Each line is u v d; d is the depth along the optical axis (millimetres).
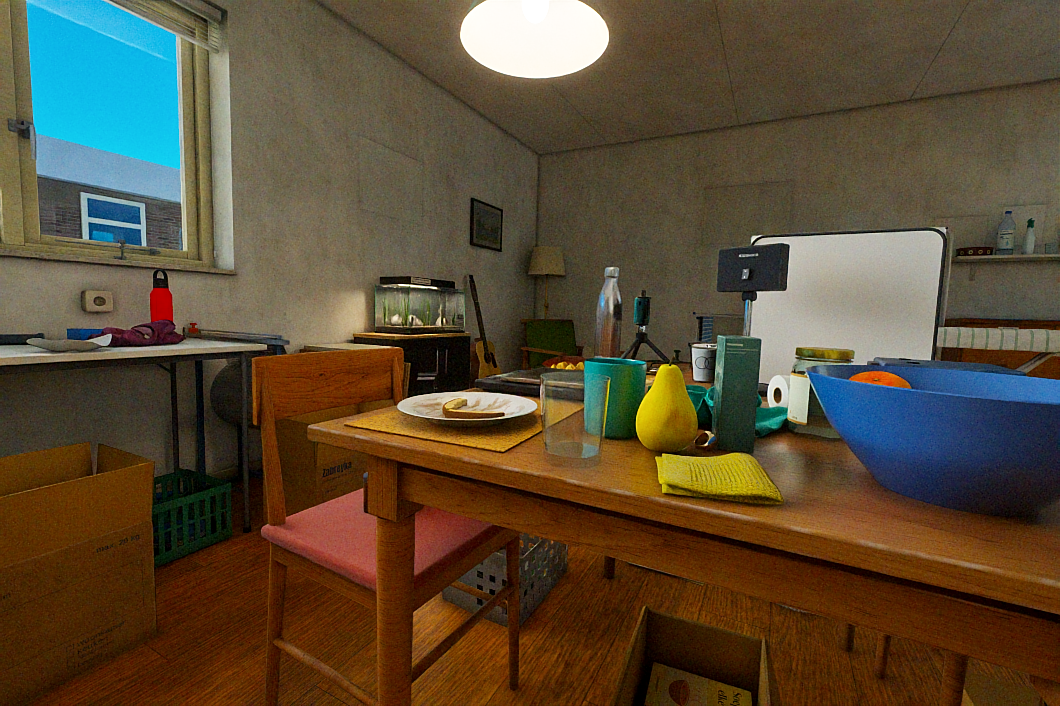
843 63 3131
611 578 1615
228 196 2333
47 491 1051
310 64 2645
